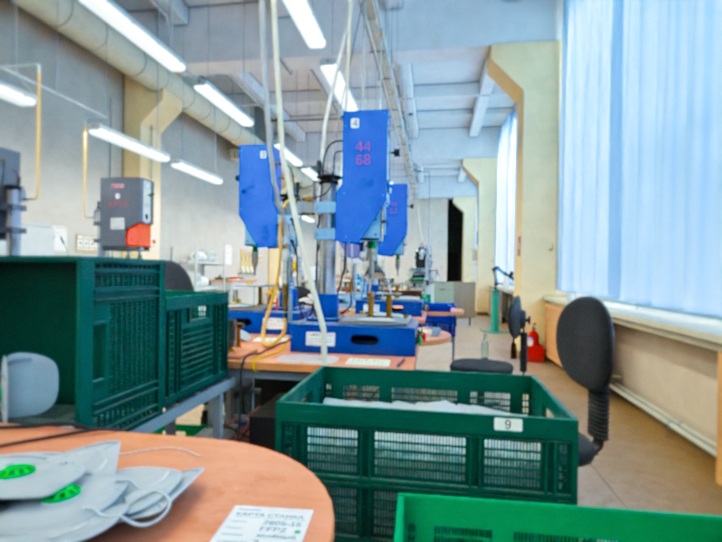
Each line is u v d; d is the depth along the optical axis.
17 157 3.572
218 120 8.201
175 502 0.635
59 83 5.575
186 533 0.561
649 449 2.851
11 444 0.825
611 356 1.584
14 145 4.994
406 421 0.940
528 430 0.903
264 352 1.801
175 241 8.113
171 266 2.655
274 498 0.650
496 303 8.405
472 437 0.922
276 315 2.296
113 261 1.012
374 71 8.648
